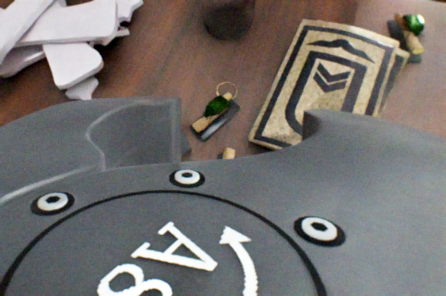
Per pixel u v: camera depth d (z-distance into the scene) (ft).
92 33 0.867
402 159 0.183
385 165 0.175
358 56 0.785
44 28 0.906
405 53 0.821
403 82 0.825
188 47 0.945
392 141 0.211
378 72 0.769
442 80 0.817
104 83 0.924
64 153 0.187
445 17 0.892
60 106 0.279
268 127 0.748
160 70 0.921
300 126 0.725
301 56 0.820
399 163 0.178
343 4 0.948
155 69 0.925
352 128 0.237
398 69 0.804
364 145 0.201
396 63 0.810
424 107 0.792
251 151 0.790
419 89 0.813
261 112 0.774
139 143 0.311
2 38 0.868
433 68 0.833
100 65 0.865
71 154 0.186
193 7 1.009
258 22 0.955
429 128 0.770
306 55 0.816
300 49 0.832
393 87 0.789
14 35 0.871
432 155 0.191
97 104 0.290
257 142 0.748
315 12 0.947
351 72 0.768
